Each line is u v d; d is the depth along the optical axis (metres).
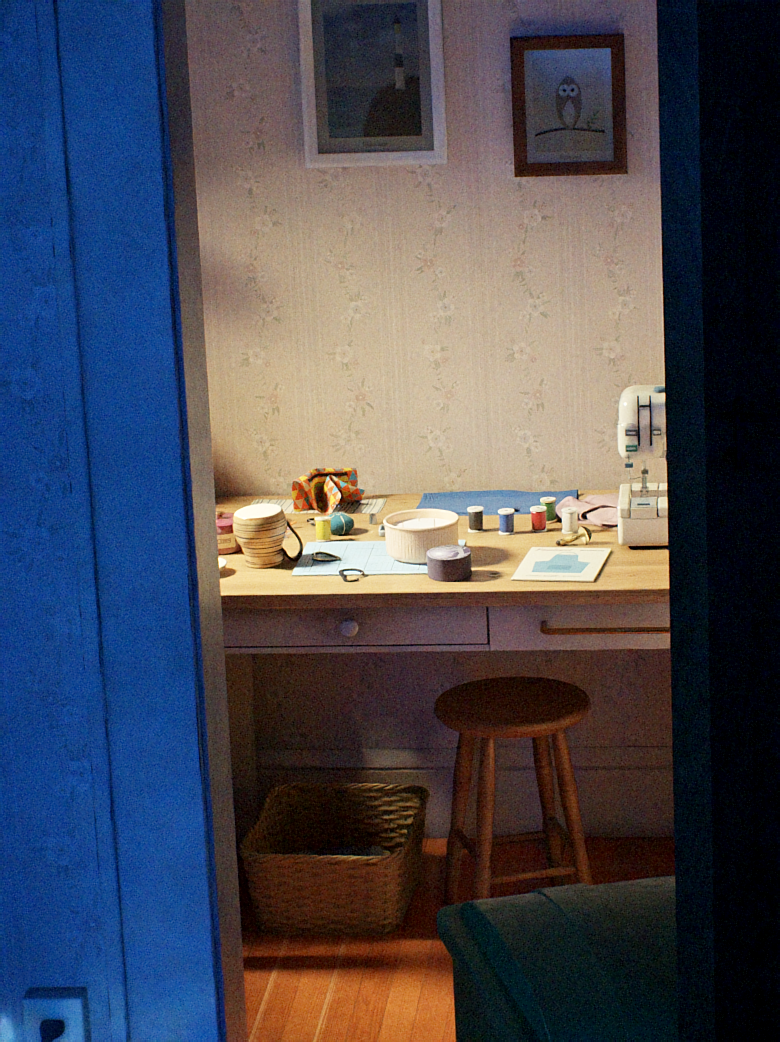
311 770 6.124
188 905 3.294
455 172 5.793
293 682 6.096
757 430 2.494
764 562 2.562
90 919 3.330
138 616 3.213
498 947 3.542
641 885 3.691
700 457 2.392
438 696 6.074
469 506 5.803
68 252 3.109
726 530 2.446
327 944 5.617
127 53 3.056
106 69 3.063
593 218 5.790
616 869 5.922
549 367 5.875
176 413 3.150
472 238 5.823
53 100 3.069
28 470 3.201
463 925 3.702
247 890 5.899
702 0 2.307
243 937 5.668
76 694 3.262
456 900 5.801
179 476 3.168
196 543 3.211
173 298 3.131
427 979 5.439
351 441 5.953
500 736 5.468
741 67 2.394
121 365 3.142
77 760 3.282
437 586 5.279
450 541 5.412
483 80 5.742
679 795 2.477
